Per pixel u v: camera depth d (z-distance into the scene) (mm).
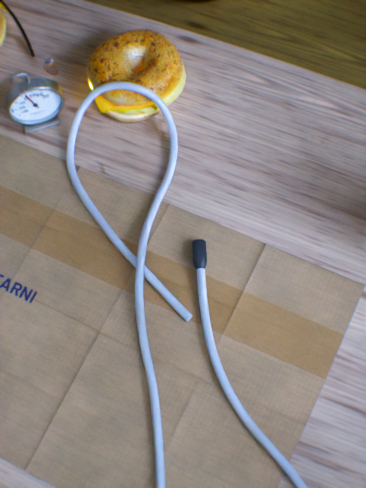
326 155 823
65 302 760
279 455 680
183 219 794
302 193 804
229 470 684
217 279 764
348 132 834
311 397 710
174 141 822
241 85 866
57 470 690
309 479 680
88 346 740
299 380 717
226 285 761
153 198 805
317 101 853
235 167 821
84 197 800
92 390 722
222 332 741
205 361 729
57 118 853
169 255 777
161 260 775
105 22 916
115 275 771
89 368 731
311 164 819
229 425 702
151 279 759
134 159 831
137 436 701
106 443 699
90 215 800
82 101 825
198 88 867
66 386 724
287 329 739
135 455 694
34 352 740
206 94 863
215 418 705
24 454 697
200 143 835
